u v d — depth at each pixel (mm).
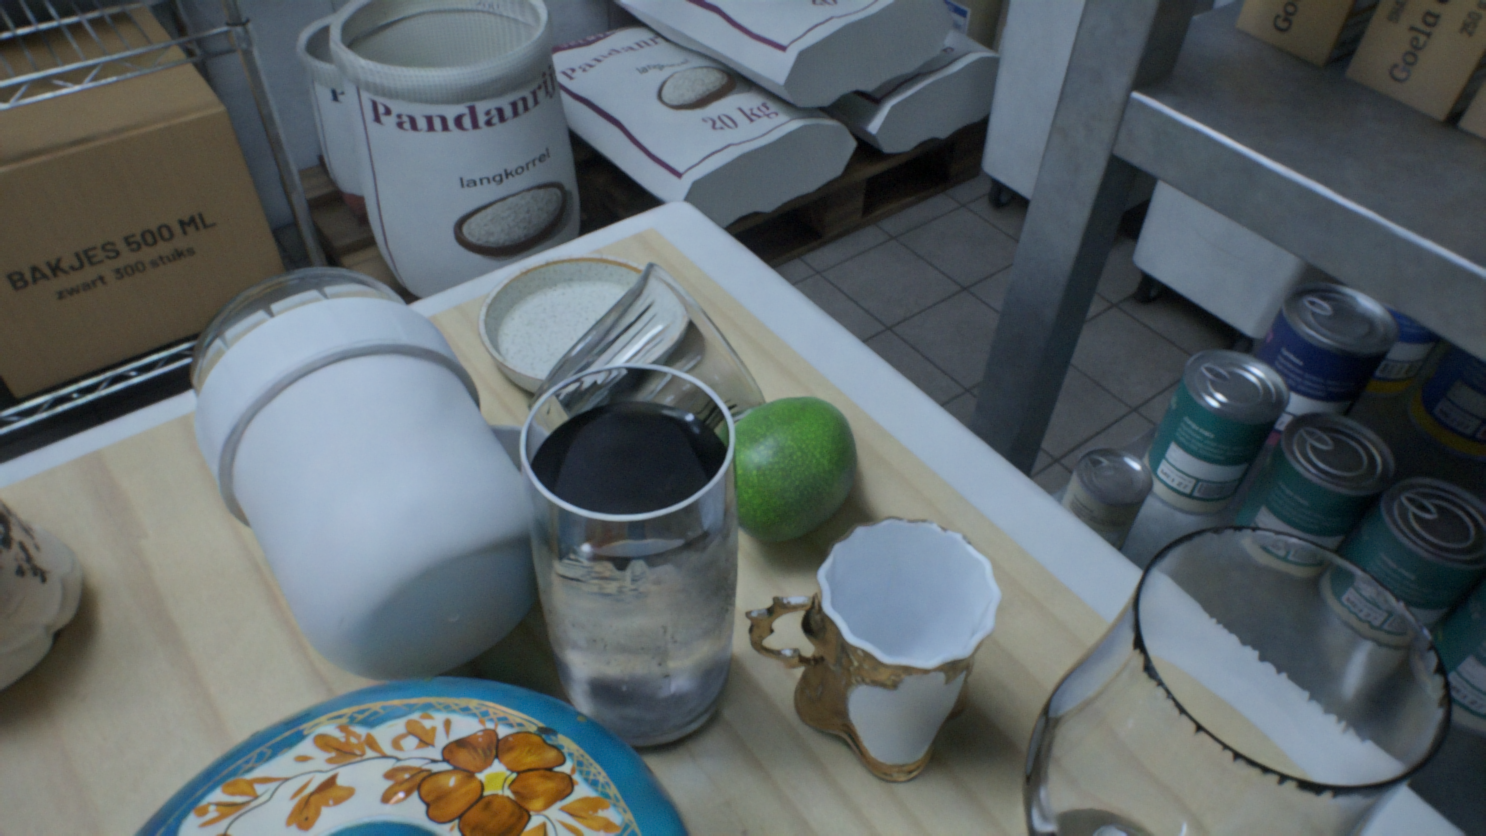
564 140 1573
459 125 1415
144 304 1483
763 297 565
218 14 1723
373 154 1474
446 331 534
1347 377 791
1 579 362
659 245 592
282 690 389
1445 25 426
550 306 539
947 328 1878
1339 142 428
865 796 368
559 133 1549
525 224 1556
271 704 385
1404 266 390
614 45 1995
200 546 434
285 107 1884
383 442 350
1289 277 1635
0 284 1347
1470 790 656
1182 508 804
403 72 1353
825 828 360
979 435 638
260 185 1943
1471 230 386
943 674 333
